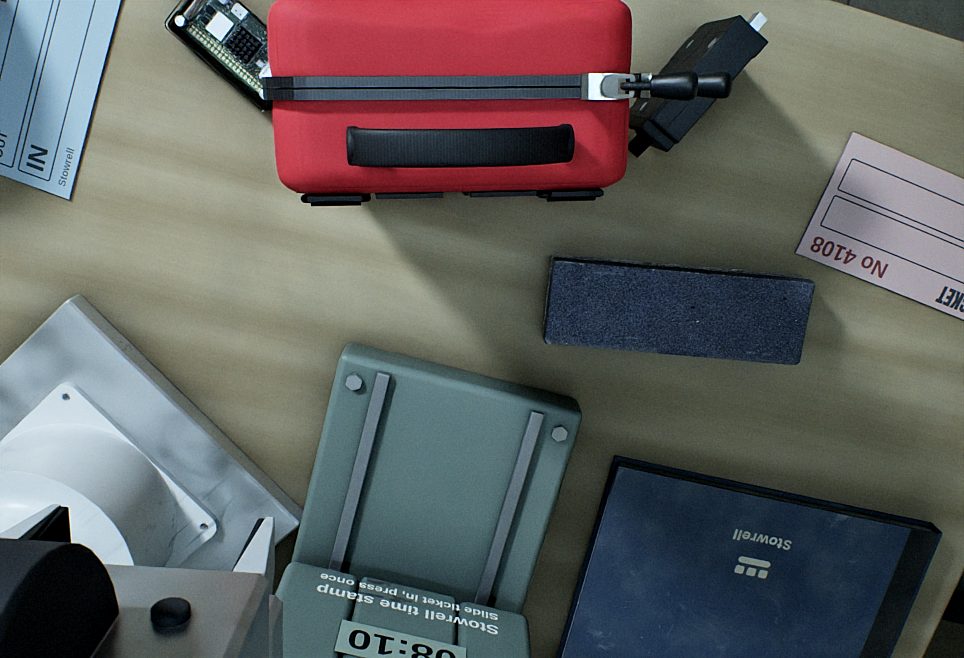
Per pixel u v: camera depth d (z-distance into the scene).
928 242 0.531
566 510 0.583
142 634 0.136
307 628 0.477
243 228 0.534
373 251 0.537
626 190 0.526
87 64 0.507
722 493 0.560
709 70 0.429
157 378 0.549
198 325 0.551
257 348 0.554
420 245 0.536
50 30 0.502
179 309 0.548
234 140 0.520
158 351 0.555
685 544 0.569
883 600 0.580
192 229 0.534
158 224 0.534
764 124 0.515
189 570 0.154
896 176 0.521
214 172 0.525
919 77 0.507
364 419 0.535
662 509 0.563
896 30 0.500
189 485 0.560
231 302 0.546
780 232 0.532
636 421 0.566
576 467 0.575
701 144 0.519
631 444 0.570
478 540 0.556
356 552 0.559
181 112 0.516
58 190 0.527
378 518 0.553
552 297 0.518
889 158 0.518
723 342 0.525
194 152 0.522
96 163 0.524
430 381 0.528
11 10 0.499
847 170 0.520
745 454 0.572
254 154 0.522
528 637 0.525
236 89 0.512
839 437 0.568
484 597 0.563
